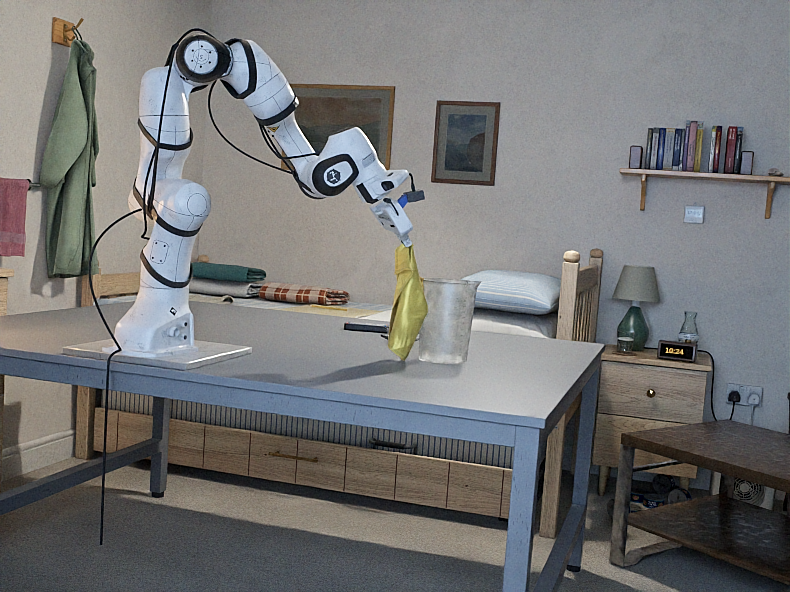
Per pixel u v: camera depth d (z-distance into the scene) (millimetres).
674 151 3879
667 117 4032
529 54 4194
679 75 4006
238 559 2878
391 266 4448
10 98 3343
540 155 4206
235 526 3177
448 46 4303
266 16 4565
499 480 3328
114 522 3125
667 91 4025
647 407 3731
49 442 3723
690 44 3985
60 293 3723
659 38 4022
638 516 3071
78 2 3655
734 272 3986
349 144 2167
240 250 4681
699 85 3984
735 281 3987
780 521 3116
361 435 3508
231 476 3768
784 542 2895
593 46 4107
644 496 3761
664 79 4026
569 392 2069
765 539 2914
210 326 2701
